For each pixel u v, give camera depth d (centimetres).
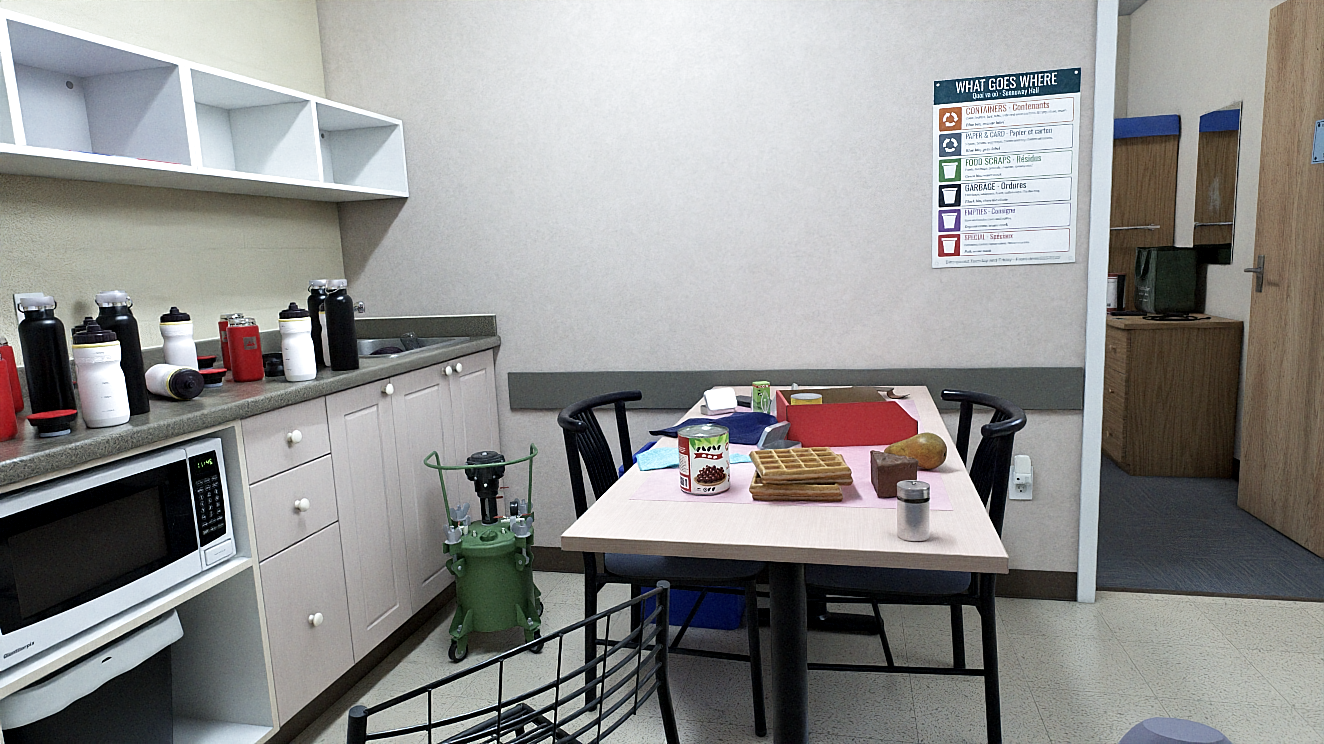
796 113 256.9
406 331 301.4
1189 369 377.4
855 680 218.1
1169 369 379.5
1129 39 515.4
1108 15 230.5
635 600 86.0
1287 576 270.2
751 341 272.1
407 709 214.2
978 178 246.6
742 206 265.7
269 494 181.3
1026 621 247.1
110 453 139.5
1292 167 295.9
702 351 276.8
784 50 254.8
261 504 178.8
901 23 245.3
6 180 184.0
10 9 185.2
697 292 274.0
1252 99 358.7
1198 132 414.7
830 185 257.9
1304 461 291.1
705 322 274.9
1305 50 287.0
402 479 234.8
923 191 251.4
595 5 267.1
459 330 295.9
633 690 91.0
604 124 272.6
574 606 272.9
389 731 70.9
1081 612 251.3
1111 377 404.6
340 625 205.9
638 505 148.0
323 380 196.2
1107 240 239.7
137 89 197.6
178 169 193.3
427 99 286.8
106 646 172.6
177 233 230.6
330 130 294.2
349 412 210.4
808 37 252.4
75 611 138.1
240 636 180.1
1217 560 286.0
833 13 249.6
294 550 189.2
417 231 295.9
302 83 283.8
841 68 251.5
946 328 256.1
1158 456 386.6
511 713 128.3
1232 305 379.4
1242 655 221.6
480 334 294.1
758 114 259.8
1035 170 242.4
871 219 256.4
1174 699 202.3
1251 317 325.7
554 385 290.7
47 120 192.5
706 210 268.8
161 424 149.7
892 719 199.4
